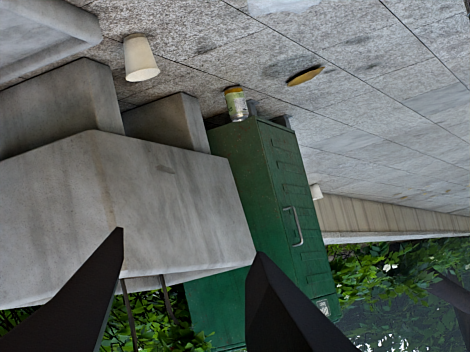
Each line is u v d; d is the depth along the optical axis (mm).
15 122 2231
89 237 2007
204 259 2412
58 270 2032
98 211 2004
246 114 2803
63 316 137
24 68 1955
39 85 2208
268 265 179
